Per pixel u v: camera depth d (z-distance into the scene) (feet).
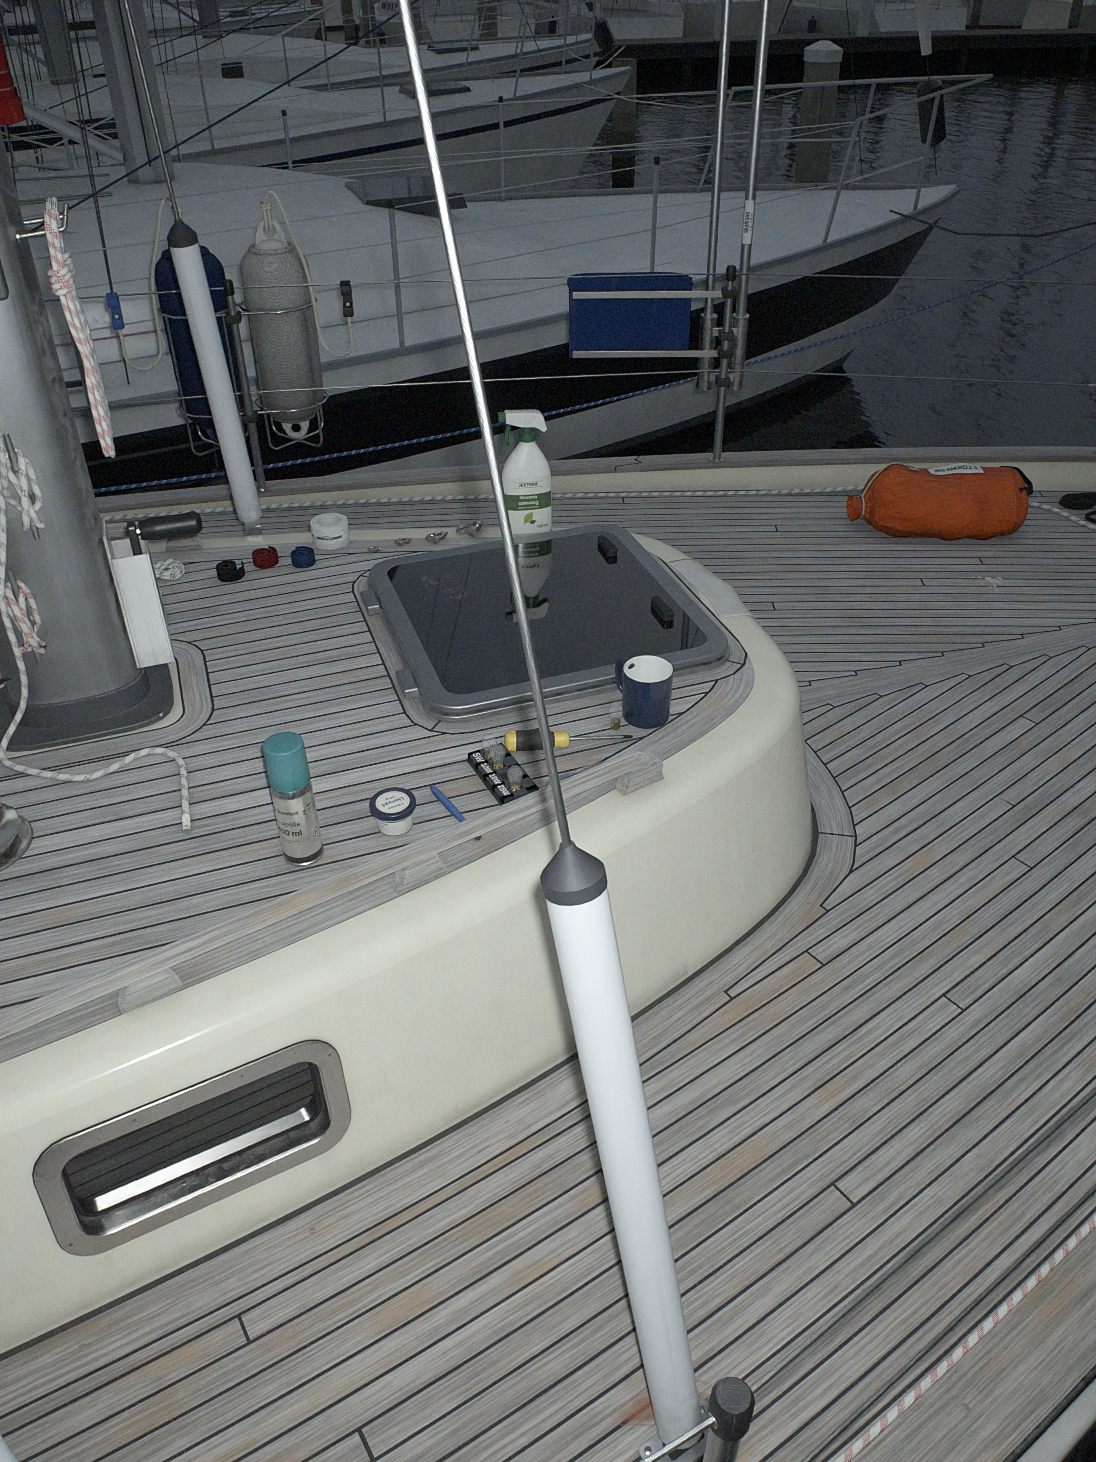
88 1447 4.049
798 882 6.463
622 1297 4.505
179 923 4.759
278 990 4.473
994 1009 5.682
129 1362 4.304
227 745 5.798
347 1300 4.506
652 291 9.963
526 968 5.128
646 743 5.767
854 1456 3.740
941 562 9.666
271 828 5.258
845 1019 5.648
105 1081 4.166
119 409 14.572
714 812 5.650
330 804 5.398
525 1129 5.155
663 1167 4.985
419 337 16.590
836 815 6.943
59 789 5.516
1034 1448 5.083
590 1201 4.855
